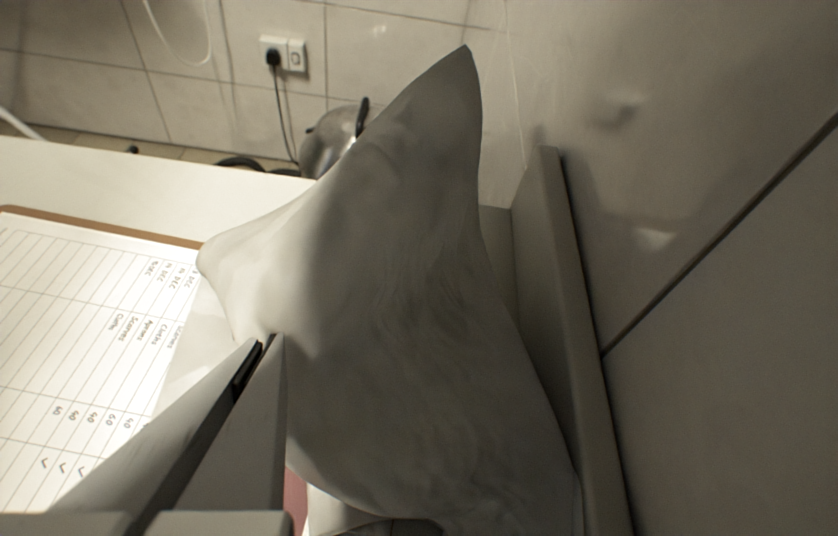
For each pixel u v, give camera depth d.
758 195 0.148
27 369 0.257
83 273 0.300
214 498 0.088
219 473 0.094
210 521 0.078
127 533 0.078
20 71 1.527
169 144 1.720
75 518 0.078
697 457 0.156
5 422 0.239
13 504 0.217
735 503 0.137
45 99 1.607
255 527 0.077
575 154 0.310
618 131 0.250
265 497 0.088
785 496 0.122
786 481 0.122
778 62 0.145
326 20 1.307
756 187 0.147
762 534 0.127
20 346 0.265
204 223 0.343
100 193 0.350
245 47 1.392
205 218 0.346
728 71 0.168
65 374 0.258
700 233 0.171
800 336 0.124
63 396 0.250
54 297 0.287
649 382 0.189
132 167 0.371
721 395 0.149
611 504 0.186
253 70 1.450
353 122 1.184
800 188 0.130
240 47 1.393
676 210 0.188
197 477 0.093
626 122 0.242
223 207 0.355
